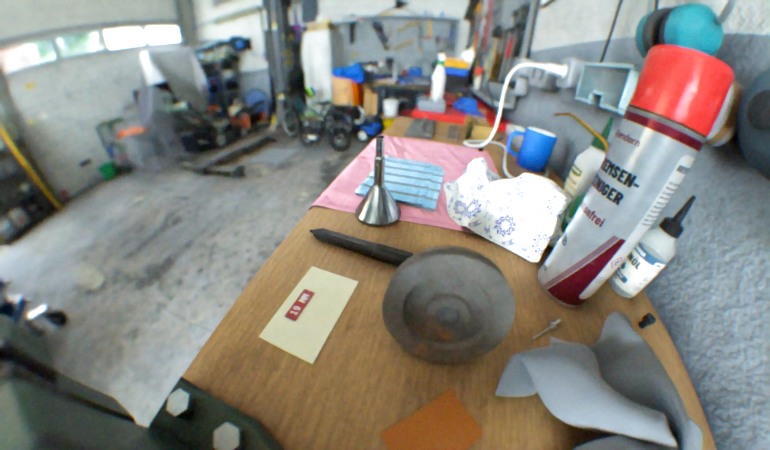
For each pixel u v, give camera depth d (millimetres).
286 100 3722
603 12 274
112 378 712
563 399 103
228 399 131
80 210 1917
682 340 146
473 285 137
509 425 124
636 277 185
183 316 1065
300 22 3288
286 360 160
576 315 191
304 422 127
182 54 3198
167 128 2695
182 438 93
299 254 251
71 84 1735
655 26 125
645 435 64
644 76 93
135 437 59
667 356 141
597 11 291
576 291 185
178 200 2047
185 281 1254
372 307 203
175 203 2003
